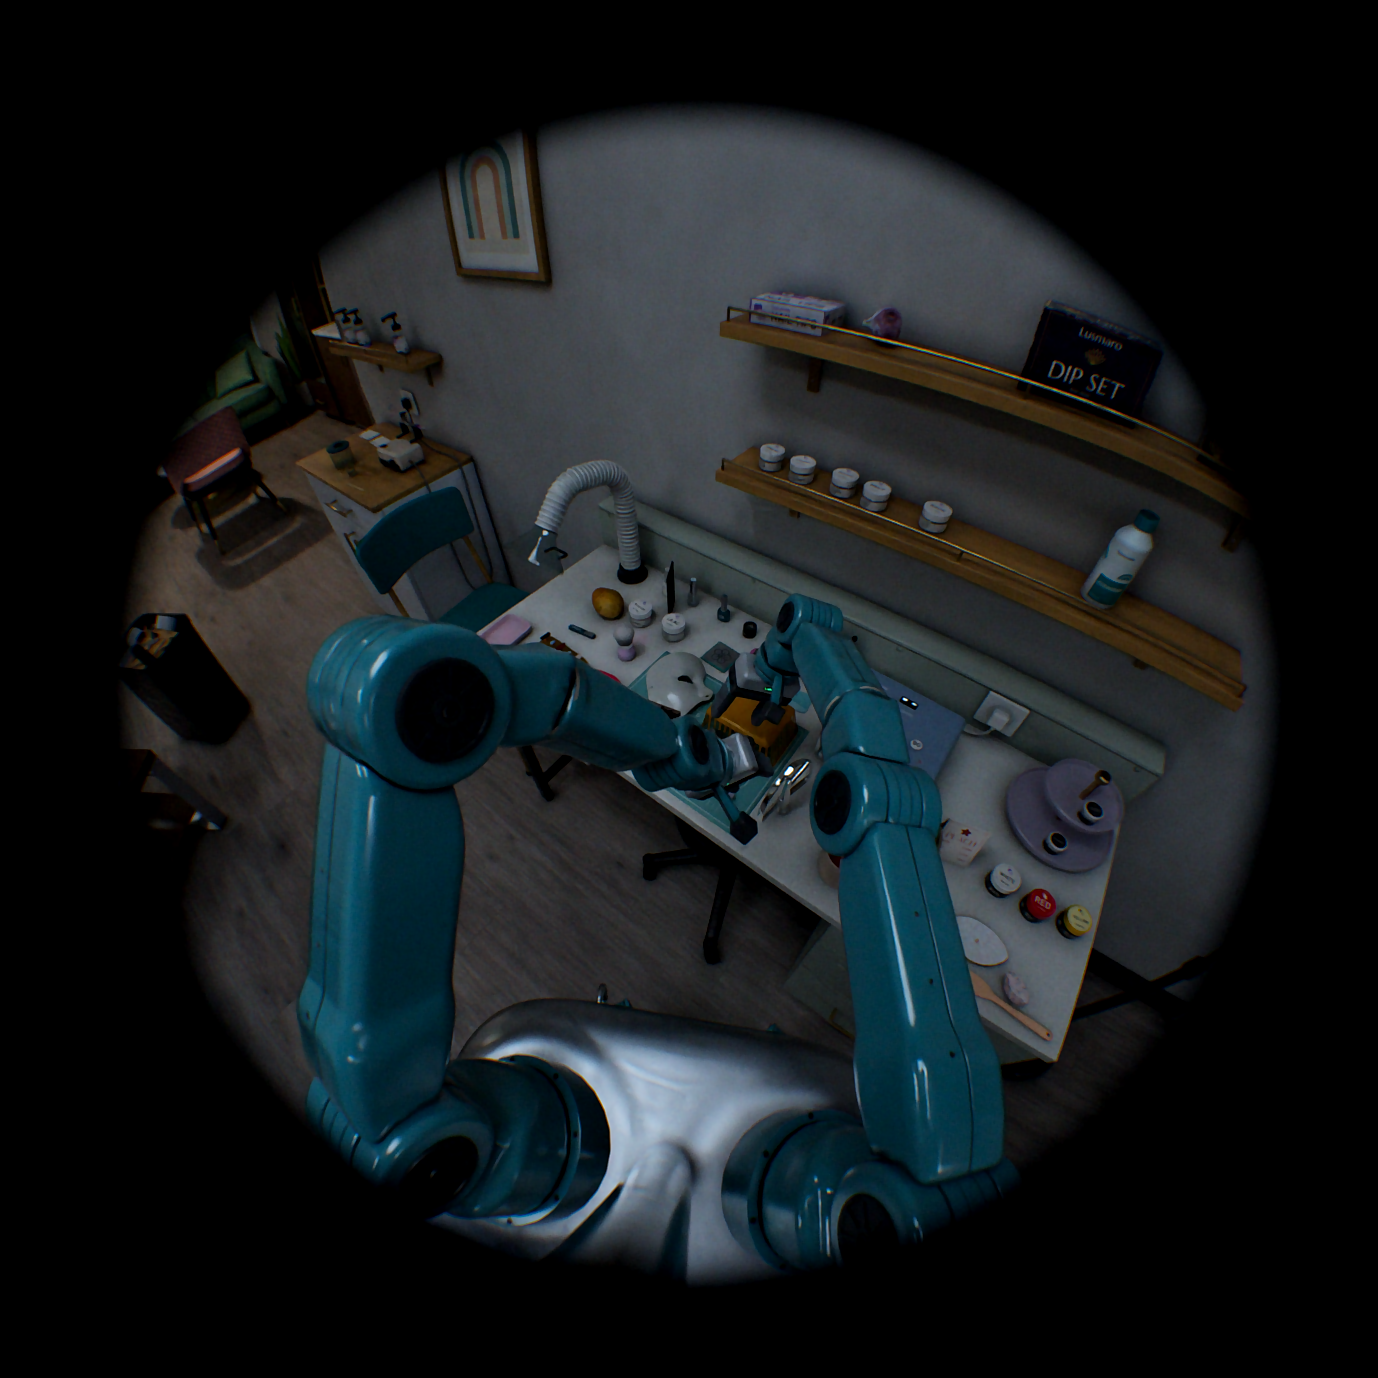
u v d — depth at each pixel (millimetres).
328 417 4027
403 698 252
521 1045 496
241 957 1396
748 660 742
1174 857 1000
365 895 259
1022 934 791
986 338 684
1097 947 1334
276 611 2421
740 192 739
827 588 1142
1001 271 614
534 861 1645
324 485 1735
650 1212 183
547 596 1311
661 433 1179
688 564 1290
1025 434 735
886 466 910
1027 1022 698
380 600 2214
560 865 1638
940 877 406
